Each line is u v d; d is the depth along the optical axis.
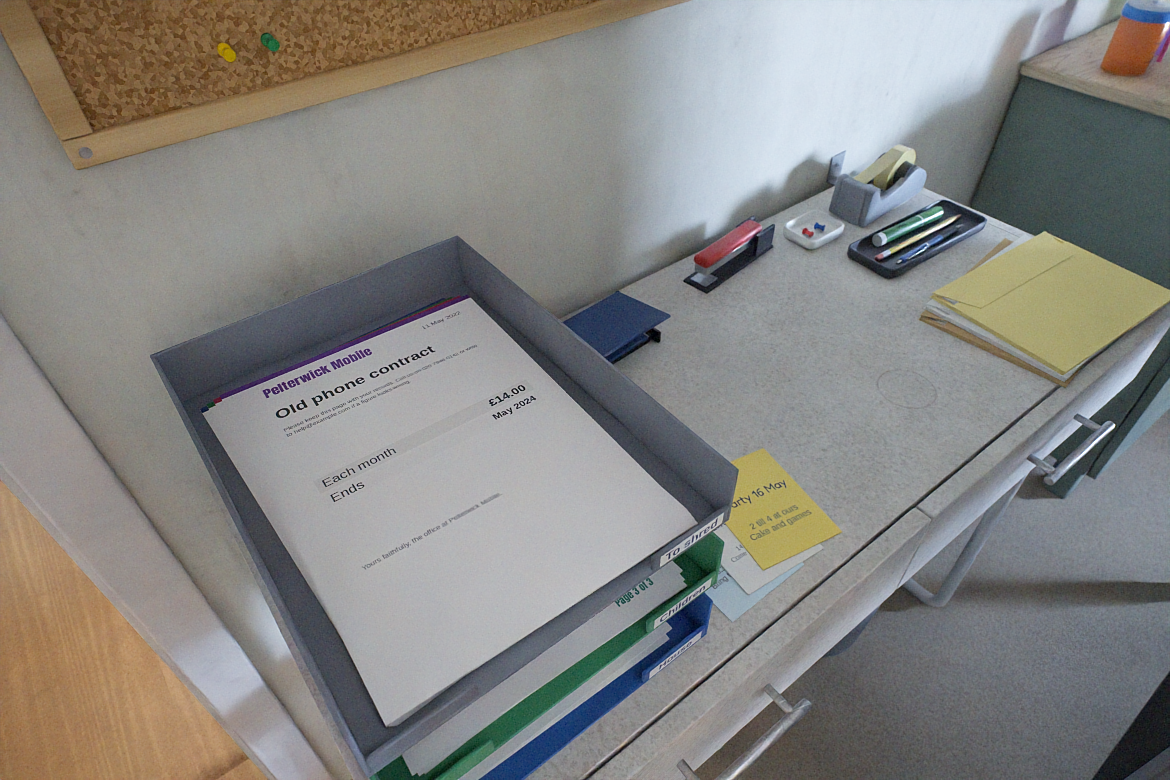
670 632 0.568
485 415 0.527
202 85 0.503
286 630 0.578
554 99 0.704
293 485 0.484
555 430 0.515
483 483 0.482
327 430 0.519
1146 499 1.562
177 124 0.501
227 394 0.548
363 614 0.415
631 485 0.478
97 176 0.507
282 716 0.956
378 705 0.378
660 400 0.756
